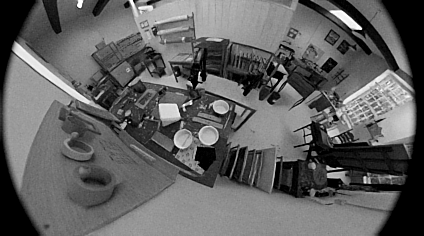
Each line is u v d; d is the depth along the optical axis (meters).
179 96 0.906
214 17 1.055
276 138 1.479
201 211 0.212
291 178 0.562
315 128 0.952
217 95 0.949
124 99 0.934
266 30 0.950
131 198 0.122
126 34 1.802
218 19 1.073
